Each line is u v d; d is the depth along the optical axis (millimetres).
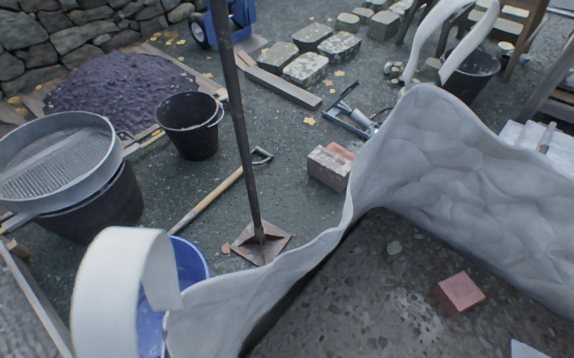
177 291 384
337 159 1531
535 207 810
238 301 632
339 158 1530
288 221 1460
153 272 354
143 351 1122
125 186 1288
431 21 601
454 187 949
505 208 859
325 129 1854
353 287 987
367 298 965
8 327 1154
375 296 969
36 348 1104
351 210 695
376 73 2214
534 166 727
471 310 939
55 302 1238
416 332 903
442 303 940
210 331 620
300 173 1642
